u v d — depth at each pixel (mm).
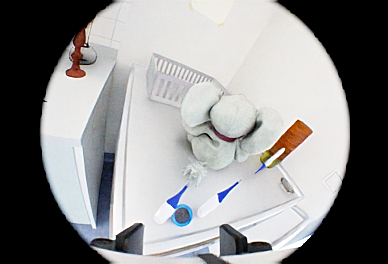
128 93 423
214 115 273
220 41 785
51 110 282
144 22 613
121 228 167
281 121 246
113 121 949
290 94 614
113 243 58
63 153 314
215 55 839
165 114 452
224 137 291
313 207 457
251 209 311
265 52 760
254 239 645
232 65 920
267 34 755
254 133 255
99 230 774
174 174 291
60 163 332
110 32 590
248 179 393
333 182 406
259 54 798
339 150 415
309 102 535
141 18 596
